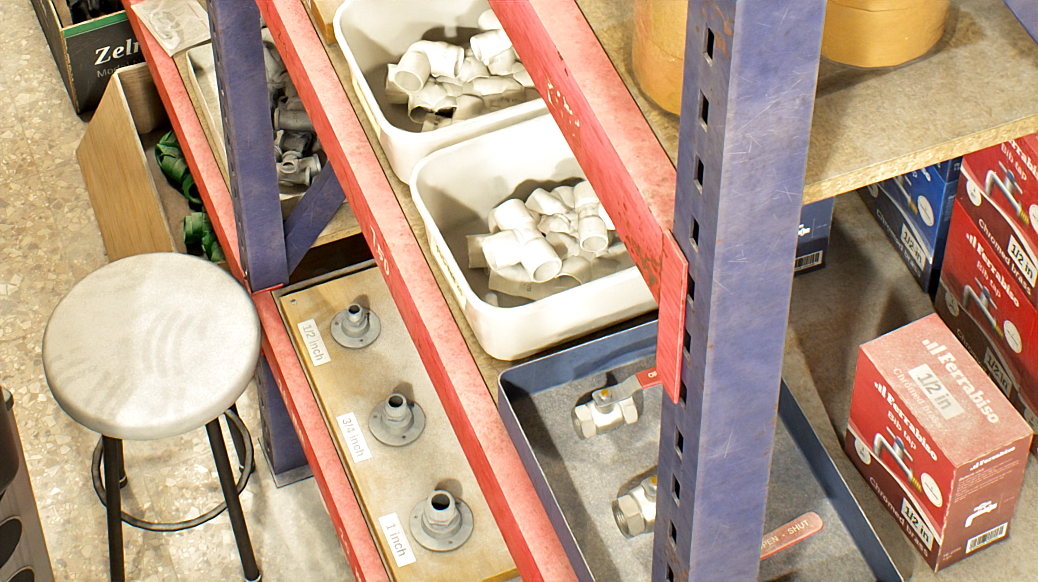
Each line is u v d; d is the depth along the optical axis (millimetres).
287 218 3147
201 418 3019
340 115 2288
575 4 1509
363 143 2263
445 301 2137
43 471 3489
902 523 1957
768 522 1968
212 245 3702
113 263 3170
